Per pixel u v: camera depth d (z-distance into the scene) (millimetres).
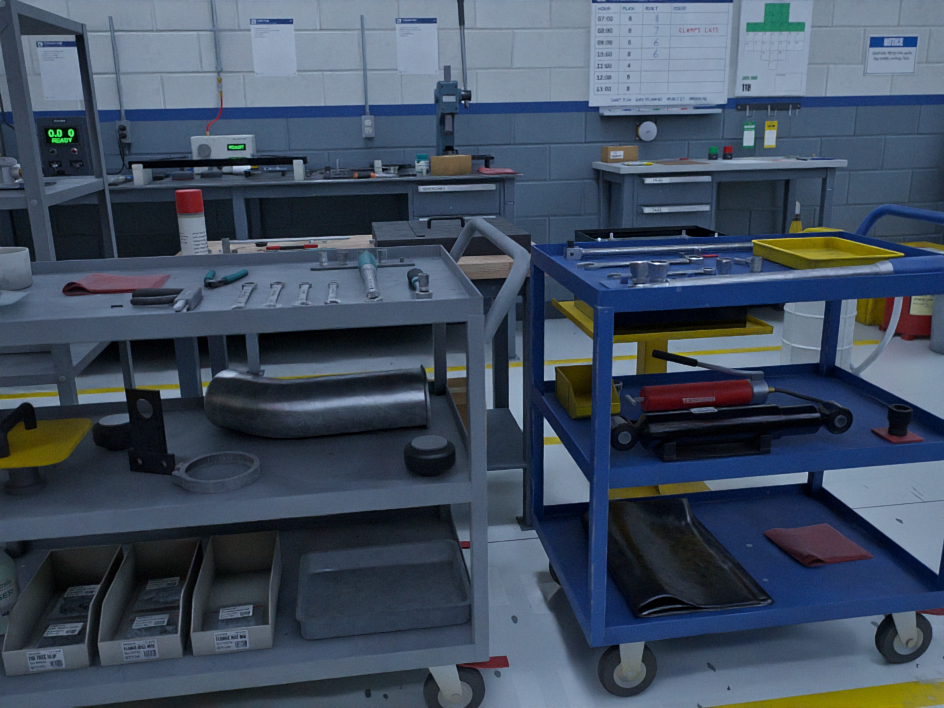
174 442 1782
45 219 2018
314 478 1591
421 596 1794
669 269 1771
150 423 1595
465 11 4382
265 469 1636
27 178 1984
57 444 1532
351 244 2539
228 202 4464
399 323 1394
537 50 4490
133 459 1630
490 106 4533
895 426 1716
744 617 1669
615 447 1631
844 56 4752
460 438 1772
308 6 4263
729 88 4703
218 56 4239
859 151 4920
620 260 1889
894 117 4895
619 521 1998
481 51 4449
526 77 4520
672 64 4604
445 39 4405
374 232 2423
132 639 1585
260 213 4452
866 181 4978
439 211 3887
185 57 4241
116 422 1734
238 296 1591
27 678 1560
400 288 1634
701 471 1564
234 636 1615
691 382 2101
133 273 1851
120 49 4187
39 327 1309
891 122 4901
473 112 4528
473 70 4473
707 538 2004
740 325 2426
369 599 1787
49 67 4159
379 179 3768
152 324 1334
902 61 4805
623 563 1837
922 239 5136
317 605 1769
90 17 4128
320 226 4574
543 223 4753
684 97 4664
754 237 2023
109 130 4281
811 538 1990
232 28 4238
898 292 1524
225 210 4473
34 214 2007
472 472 1487
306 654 1614
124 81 4229
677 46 4582
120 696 1504
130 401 1594
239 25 4239
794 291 1492
